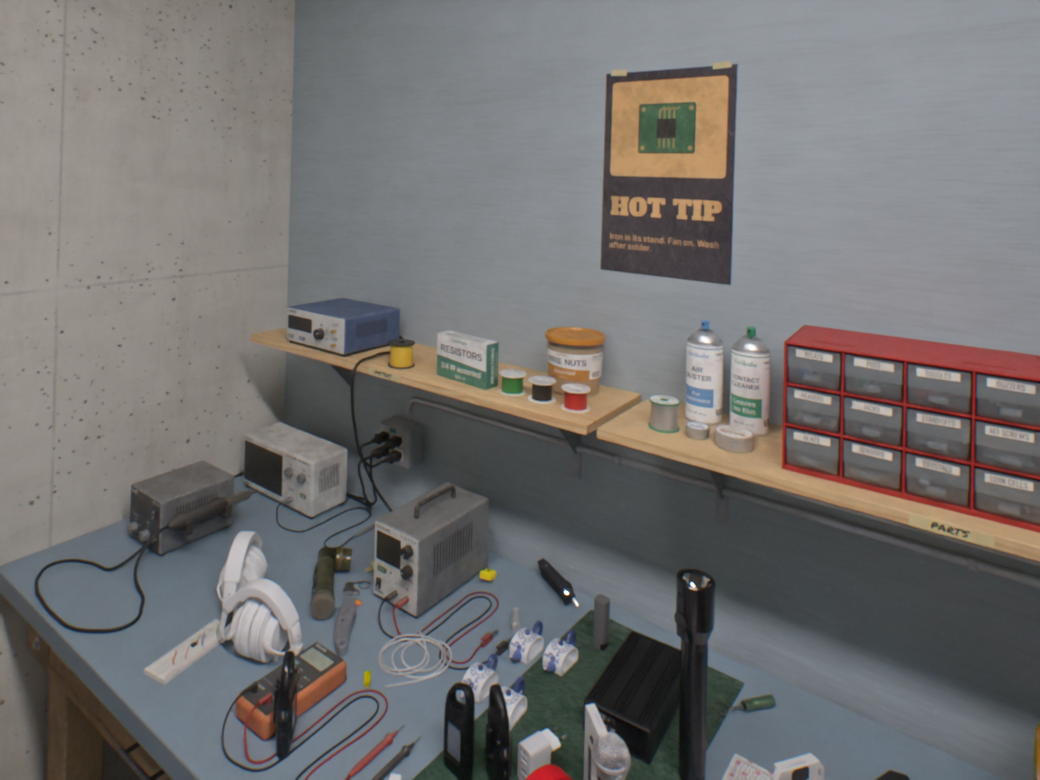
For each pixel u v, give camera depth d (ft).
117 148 5.778
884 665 3.816
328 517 5.942
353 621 4.508
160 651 4.223
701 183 4.507
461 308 5.739
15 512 5.205
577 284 5.065
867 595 3.874
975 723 3.561
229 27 6.606
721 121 4.435
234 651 4.240
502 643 4.305
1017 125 3.512
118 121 5.782
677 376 4.582
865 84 3.939
